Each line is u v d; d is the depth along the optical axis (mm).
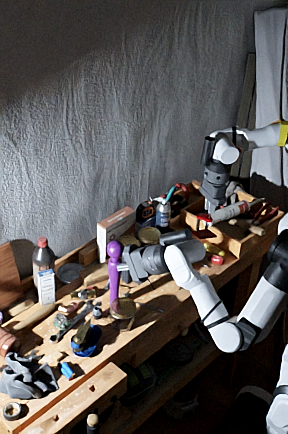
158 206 2458
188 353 2566
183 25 2397
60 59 2026
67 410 1886
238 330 1720
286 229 1702
